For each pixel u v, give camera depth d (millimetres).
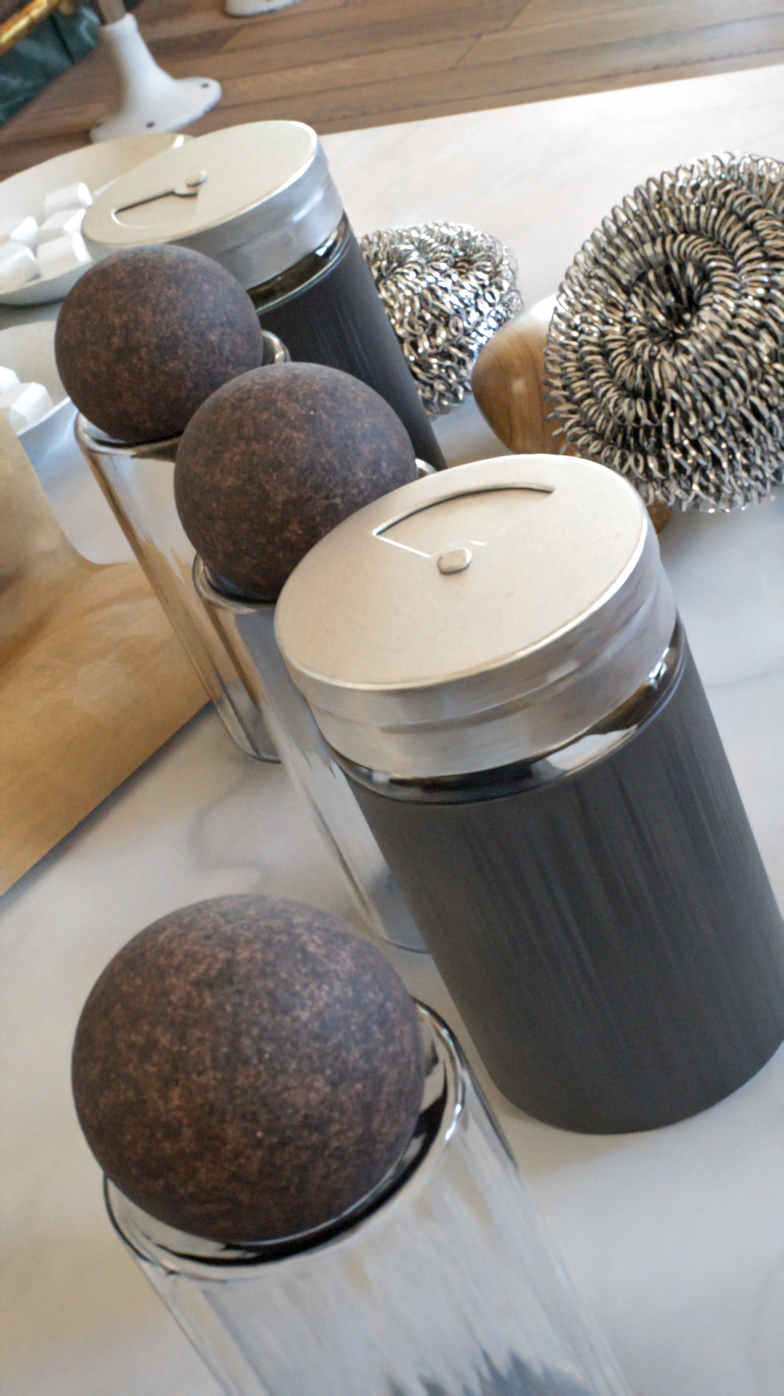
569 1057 358
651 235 485
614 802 327
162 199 509
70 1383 367
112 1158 251
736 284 462
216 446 364
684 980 350
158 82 3786
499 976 350
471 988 359
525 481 344
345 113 3525
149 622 540
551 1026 354
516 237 680
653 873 337
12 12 4166
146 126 3755
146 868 478
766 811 423
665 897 340
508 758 317
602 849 330
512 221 691
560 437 530
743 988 359
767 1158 355
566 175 705
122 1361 367
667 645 327
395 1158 257
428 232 631
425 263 610
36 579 592
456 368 595
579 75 3304
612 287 487
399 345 585
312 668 322
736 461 473
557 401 510
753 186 466
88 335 431
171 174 518
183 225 488
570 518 331
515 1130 379
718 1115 366
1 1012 455
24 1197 407
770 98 699
